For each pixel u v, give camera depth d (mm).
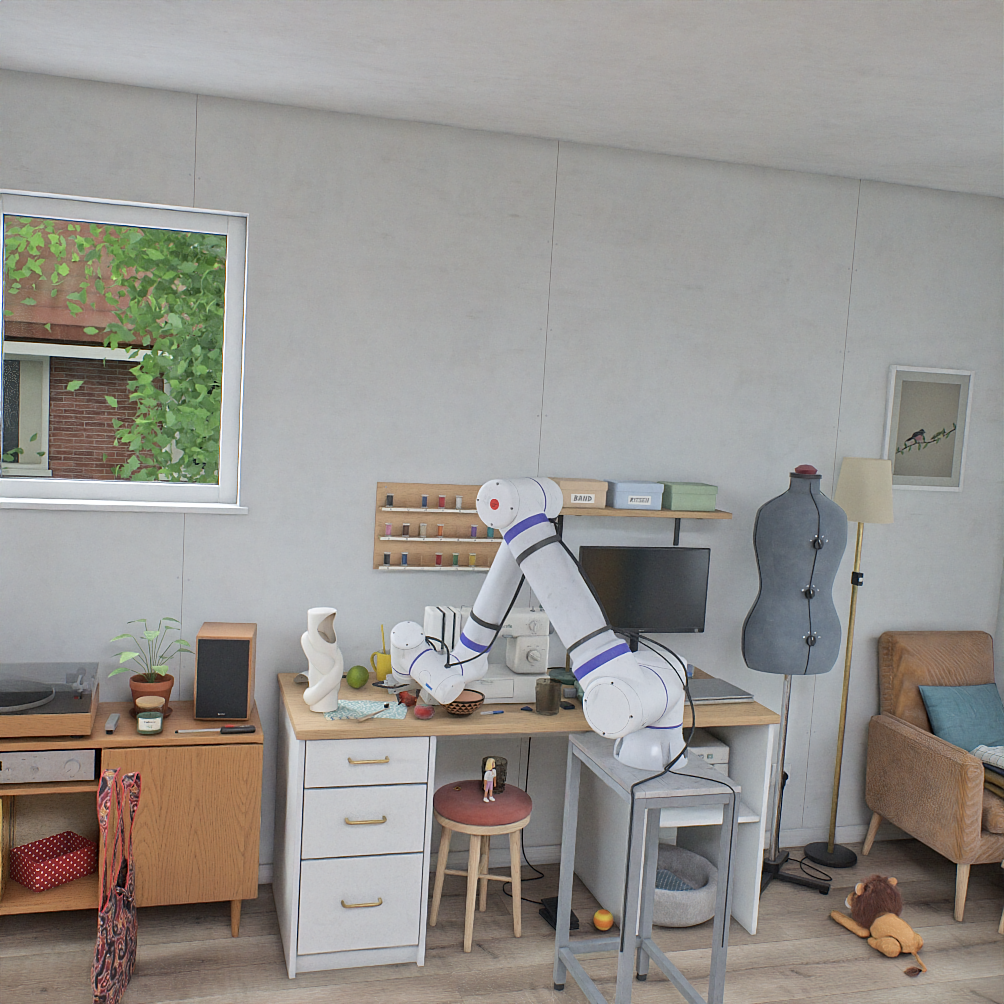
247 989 3142
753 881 3637
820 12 2418
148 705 3247
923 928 3761
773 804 4049
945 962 3537
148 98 3419
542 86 3139
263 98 3466
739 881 3725
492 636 3232
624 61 2858
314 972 3253
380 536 3730
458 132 3701
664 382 4016
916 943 3541
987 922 3834
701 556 3962
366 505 3758
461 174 3720
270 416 3634
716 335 4053
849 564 4326
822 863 4224
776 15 2453
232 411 3685
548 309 3860
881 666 4321
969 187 4174
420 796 3258
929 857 4366
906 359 4292
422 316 3738
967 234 4305
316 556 3730
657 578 3922
